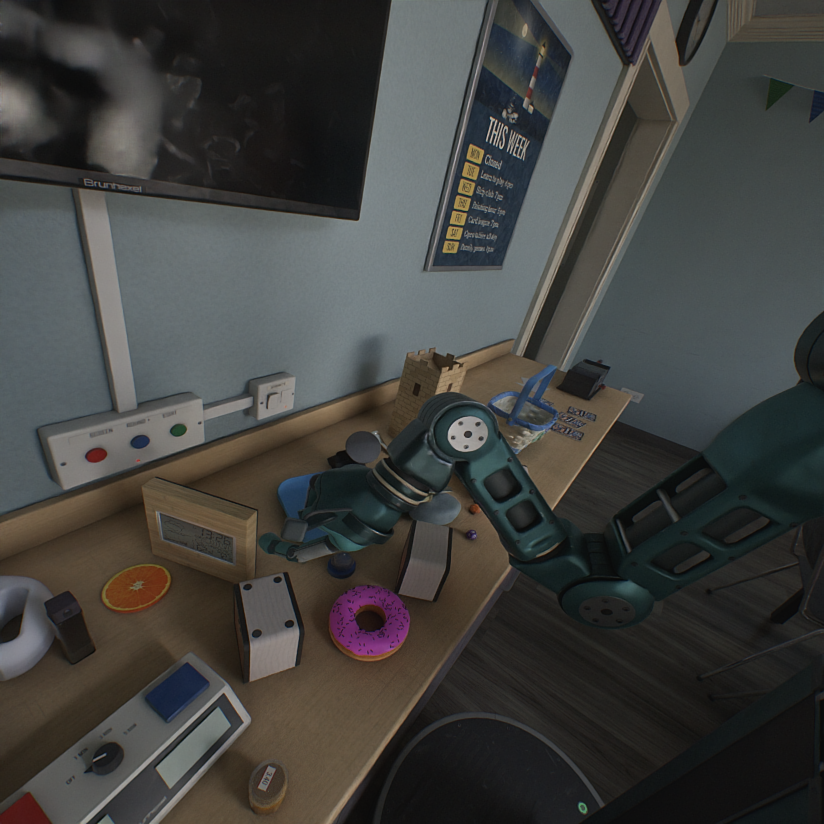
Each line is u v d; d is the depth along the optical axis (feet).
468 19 2.503
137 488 2.174
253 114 1.592
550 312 10.824
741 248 8.319
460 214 3.364
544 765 3.180
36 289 1.514
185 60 1.349
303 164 1.859
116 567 1.876
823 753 1.255
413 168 2.753
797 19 6.824
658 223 8.932
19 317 1.514
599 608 1.392
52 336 1.622
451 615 1.963
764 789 1.347
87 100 1.215
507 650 4.789
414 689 1.635
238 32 1.426
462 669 4.496
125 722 1.251
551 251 5.586
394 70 2.267
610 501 7.914
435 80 2.532
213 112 1.483
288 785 1.309
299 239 2.314
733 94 7.668
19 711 1.353
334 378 3.184
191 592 1.832
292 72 1.630
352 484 1.297
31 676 1.446
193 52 1.355
